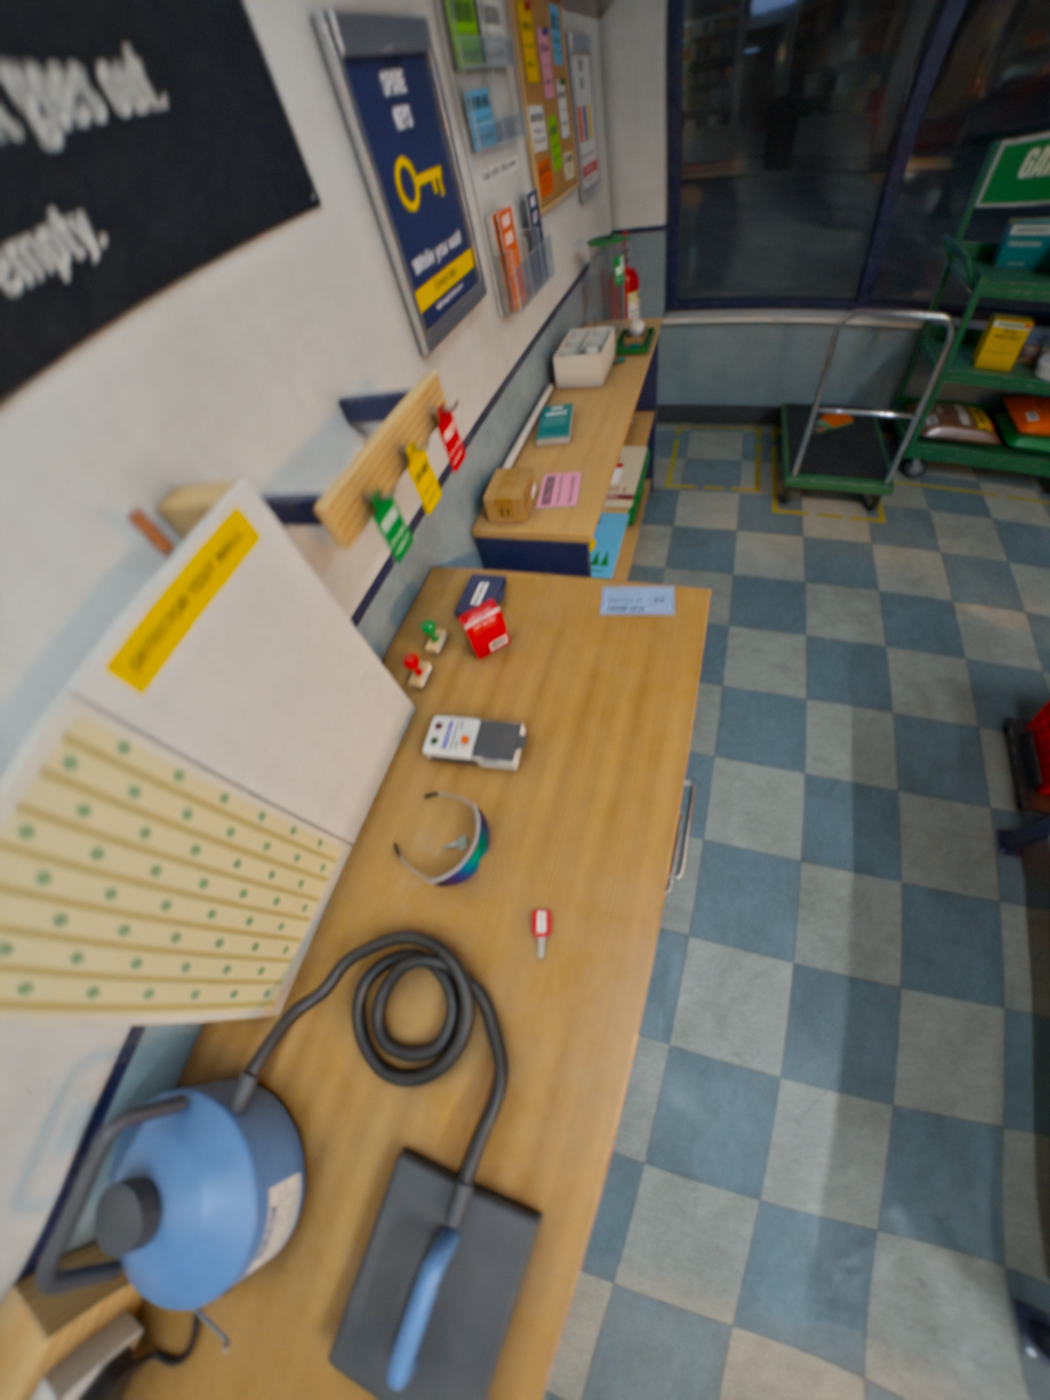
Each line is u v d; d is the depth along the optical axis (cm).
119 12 28.5
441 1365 34.9
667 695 72.3
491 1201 42.8
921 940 112.7
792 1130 98.6
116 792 35.6
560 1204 43.1
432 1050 52.2
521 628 85.7
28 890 29.6
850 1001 110.0
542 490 116.1
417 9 56.1
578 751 70.6
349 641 61.4
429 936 57.4
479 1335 36.0
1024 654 145.5
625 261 176.3
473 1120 49.0
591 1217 42.0
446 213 76.3
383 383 74.0
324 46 44.1
